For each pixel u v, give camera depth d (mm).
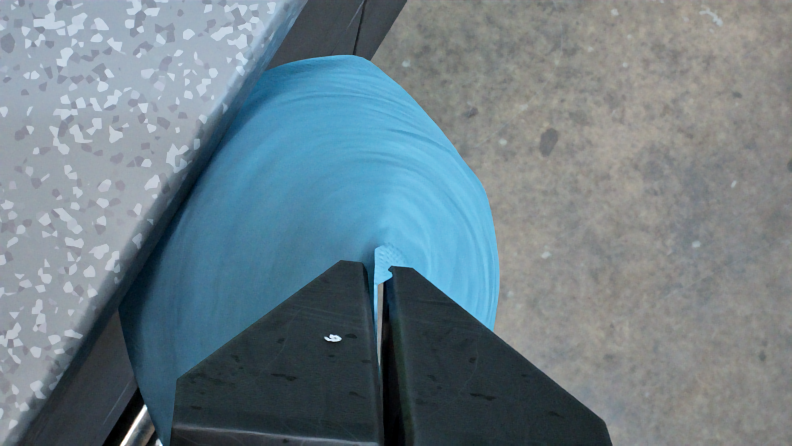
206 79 573
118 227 566
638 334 1482
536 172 1492
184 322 564
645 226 1492
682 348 1482
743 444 1476
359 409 291
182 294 569
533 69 1501
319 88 634
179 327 572
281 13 578
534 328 1478
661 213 1493
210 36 574
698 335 1484
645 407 1475
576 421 296
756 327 1487
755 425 1478
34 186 566
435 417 292
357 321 319
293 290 412
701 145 1501
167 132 570
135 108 571
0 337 561
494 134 1494
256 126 594
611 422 1473
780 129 1506
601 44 1506
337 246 383
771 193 1500
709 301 1487
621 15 1510
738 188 1499
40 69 571
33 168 567
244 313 467
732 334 1485
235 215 521
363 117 555
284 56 900
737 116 1506
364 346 311
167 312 590
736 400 1480
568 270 1484
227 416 284
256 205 502
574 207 1490
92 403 960
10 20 572
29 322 562
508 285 1481
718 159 1501
